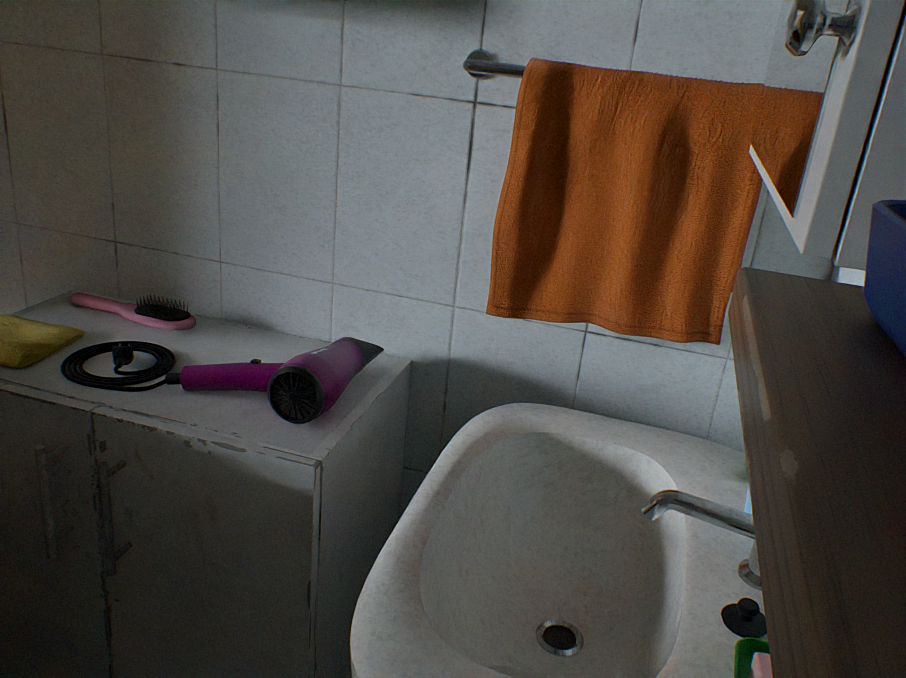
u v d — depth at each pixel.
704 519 0.729
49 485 1.056
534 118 0.965
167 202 1.261
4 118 1.294
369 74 1.098
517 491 0.961
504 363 1.190
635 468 0.953
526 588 0.885
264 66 1.137
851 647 0.091
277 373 0.979
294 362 0.986
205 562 1.022
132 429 0.980
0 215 1.364
